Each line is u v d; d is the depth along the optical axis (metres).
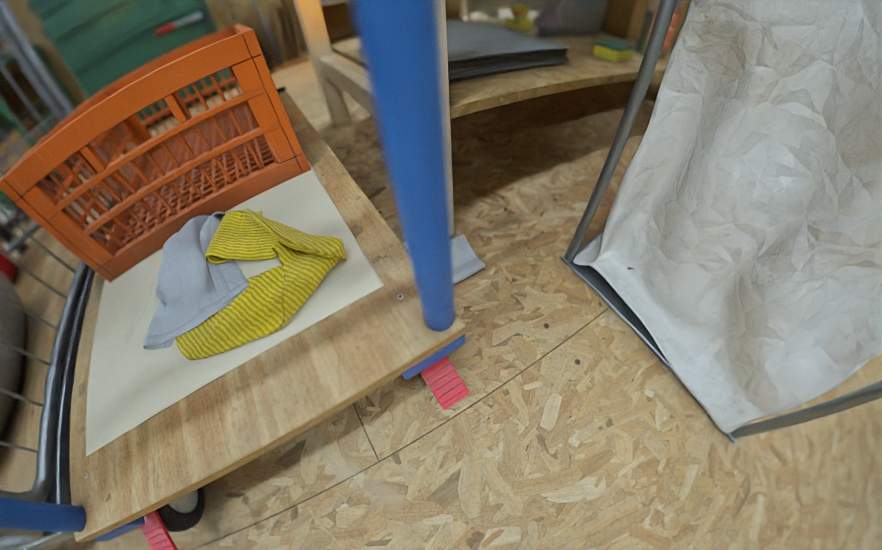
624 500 0.277
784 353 0.215
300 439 0.336
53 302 0.277
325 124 0.866
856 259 0.133
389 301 0.256
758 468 0.264
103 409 0.190
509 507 0.286
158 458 0.172
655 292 0.380
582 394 0.357
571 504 0.282
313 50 0.646
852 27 0.073
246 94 0.272
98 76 0.818
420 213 0.127
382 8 0.062
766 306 0.218
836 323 0.170
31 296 0.289
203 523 0.263
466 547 0.263
